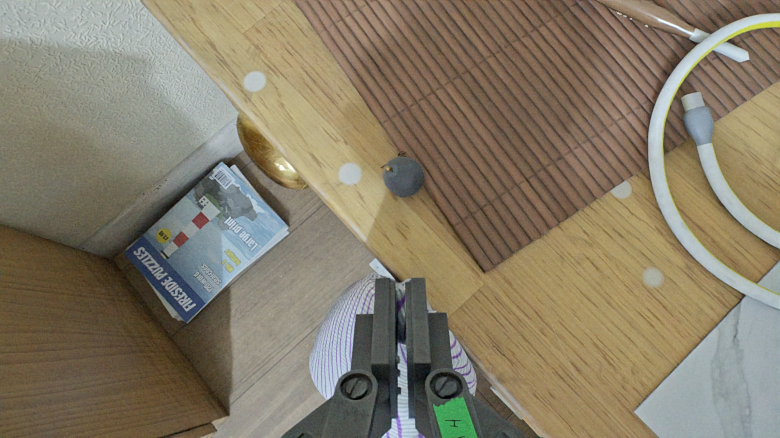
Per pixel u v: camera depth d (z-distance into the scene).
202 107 1.001
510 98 0.300
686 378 0.258
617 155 0.287
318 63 0.320
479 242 0.280
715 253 0.274
